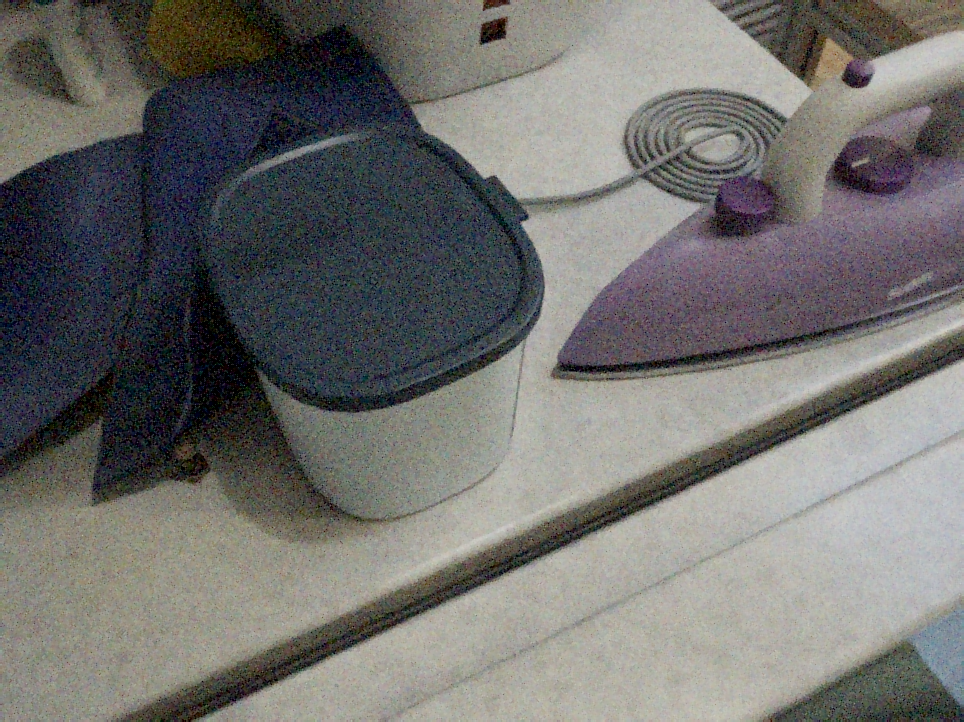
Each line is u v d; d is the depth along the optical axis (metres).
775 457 0.464
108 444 0.457
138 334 0.447
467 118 0.630
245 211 0.404
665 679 0.374
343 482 0.412
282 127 0.429
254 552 0.432
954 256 0.491
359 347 0.357
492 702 0.368
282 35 0.655
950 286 0.511
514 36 0.621
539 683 0.373
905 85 0.426
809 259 0.463
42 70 0.663
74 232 0.517
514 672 0.376
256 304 0.371
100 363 0.446
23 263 0.529
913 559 0.406
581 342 0.474
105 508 0.446
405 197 0.410
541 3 0.606
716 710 0.366
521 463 0.462
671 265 0.455
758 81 0.656
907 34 0.928
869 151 0.486
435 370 0.348
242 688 0.427
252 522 0.442
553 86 0.652
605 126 0.625
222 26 0.611
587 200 0.580
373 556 0.431
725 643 0.383
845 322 0.501
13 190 0.562
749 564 0.405
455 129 0.623
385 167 0.422
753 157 0.605
